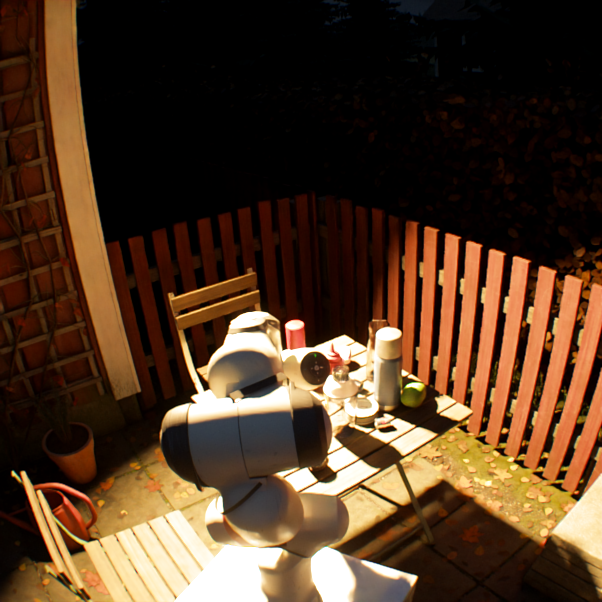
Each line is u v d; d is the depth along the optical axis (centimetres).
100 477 228.6
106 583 125.6
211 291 227.1
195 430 62.4
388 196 326.7
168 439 62.4
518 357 279.4
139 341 255.5
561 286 238.5
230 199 367.9
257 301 241.0
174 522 151.1
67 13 173.8
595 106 201.0
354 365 179.7
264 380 69.1
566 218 228.8
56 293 215.9
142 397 268.2
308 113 365.3
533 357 193.8
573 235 225.8
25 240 200.4
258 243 278.7
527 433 238.9
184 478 63.8
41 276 213.5
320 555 117.3
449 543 185.2
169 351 270.0
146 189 521.1
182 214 455.2
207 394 169.0
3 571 166.2
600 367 256.2
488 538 184.2
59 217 204.3
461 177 273.3
